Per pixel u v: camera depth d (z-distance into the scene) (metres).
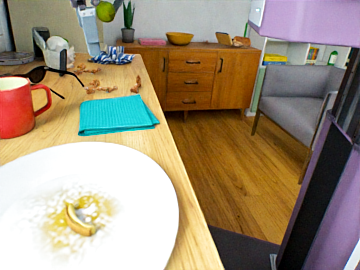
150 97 0.639
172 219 0.257
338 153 0.551
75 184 0.316
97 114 0.502
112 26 2.252
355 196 0.477
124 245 0.239
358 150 0.475
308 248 0.625
